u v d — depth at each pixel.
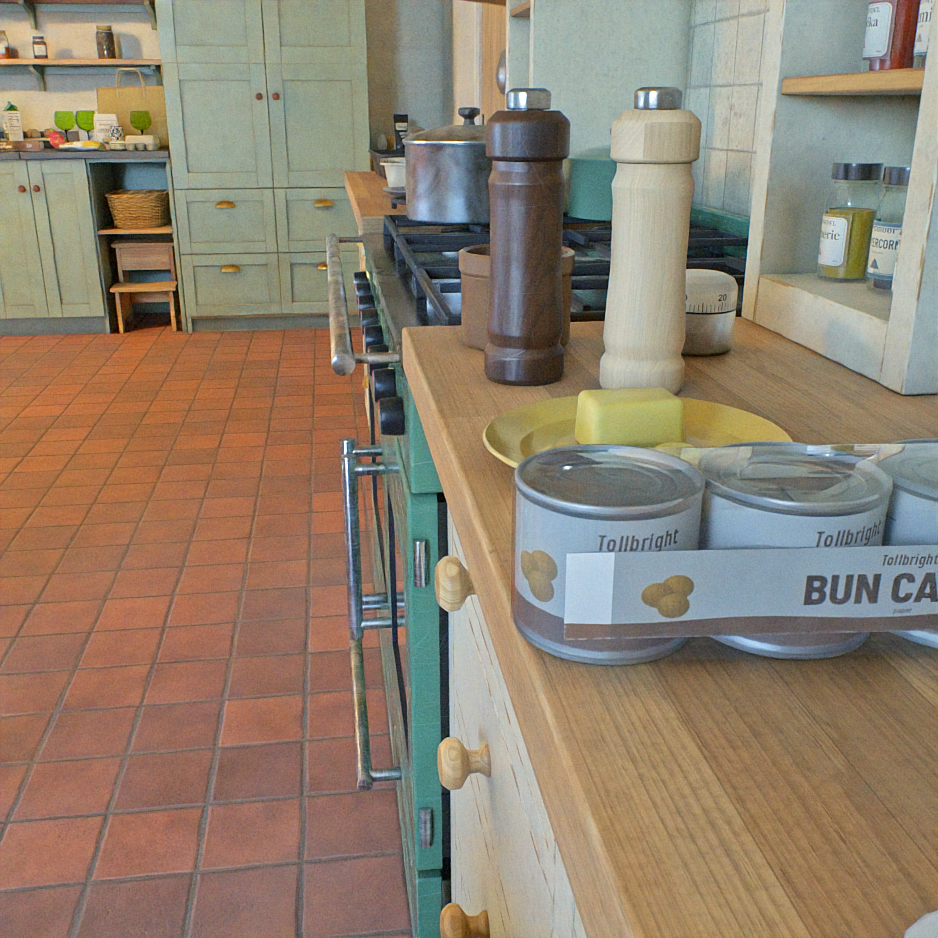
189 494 3.017
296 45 4.790
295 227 5.078
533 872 0.592
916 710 0.324
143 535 2.727
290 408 3.887
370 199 2.190
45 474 3.186
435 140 1.565
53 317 5.156
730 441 0.563
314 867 1.529
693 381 0.717
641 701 0.329
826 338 0.779
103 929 1.413
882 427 0.612
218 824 1.621
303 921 1.427
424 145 1.579
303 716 1.910
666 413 0.541
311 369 4.471
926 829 0.270
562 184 0.670
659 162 0.621
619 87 1.832
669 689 0.336
